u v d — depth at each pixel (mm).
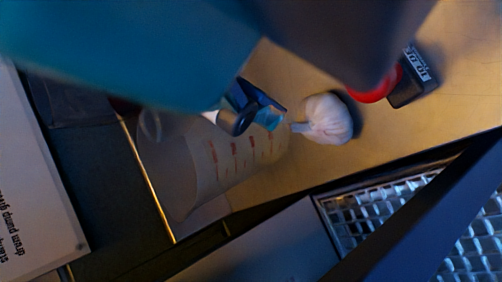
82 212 454
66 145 469
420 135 308
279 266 539
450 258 469
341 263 224
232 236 534
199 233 538
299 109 352
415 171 468
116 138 511
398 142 325
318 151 398
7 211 402
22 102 449
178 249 512
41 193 427
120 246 466
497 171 344
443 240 248
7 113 435
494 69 255
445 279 524
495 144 365
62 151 464
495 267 467
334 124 326
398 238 223
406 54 268
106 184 482
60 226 427
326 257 599
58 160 458
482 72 261
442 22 270
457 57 270
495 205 446
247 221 592
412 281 214
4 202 404
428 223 245
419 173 469
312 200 629
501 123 261
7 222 399
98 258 447
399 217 263
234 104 106
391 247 215
